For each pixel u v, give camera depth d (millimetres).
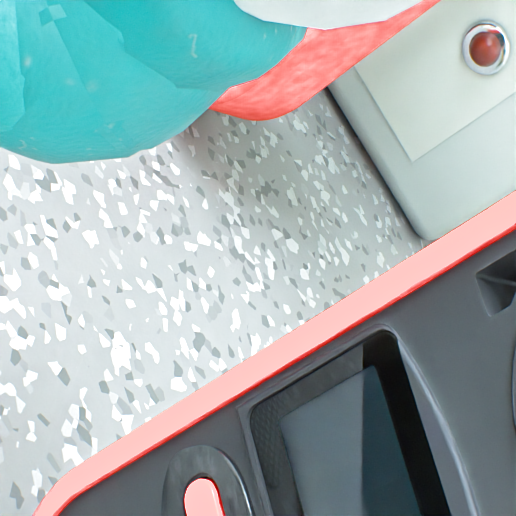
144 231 236
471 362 129
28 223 212
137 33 60
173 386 224
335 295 282
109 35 60
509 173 307
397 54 307
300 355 141
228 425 148
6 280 202
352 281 291
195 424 152
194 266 244
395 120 313
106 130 64
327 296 279
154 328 227
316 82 250
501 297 133
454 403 130
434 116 309
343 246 295
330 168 306
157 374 222
